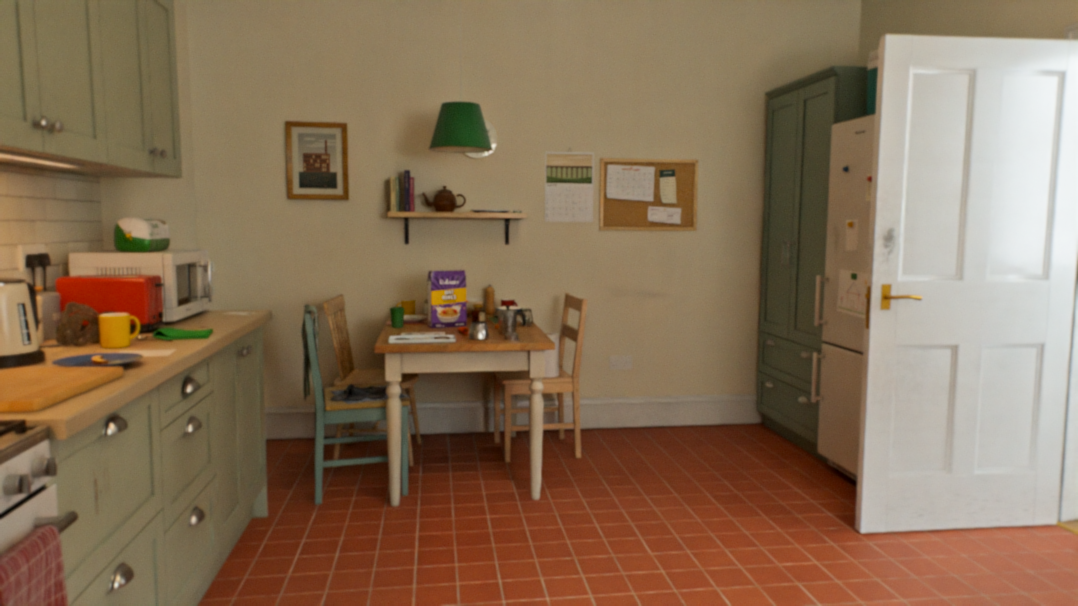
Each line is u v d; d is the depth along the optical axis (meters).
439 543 3.059
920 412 3.180
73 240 2.862
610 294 4.726
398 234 4.507
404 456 3.573
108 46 2.444
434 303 3.875
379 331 4.548
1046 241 3.177
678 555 2.964
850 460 3.708
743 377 4.905
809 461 4.160
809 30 4.737
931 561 2.939
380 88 4.410
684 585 2.719
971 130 3.073
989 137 3.082
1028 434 3.261
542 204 4.610
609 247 4.695
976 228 3.115
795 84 4.318
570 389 4.129
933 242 3.112
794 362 4.382
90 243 3.001
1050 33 3.329
